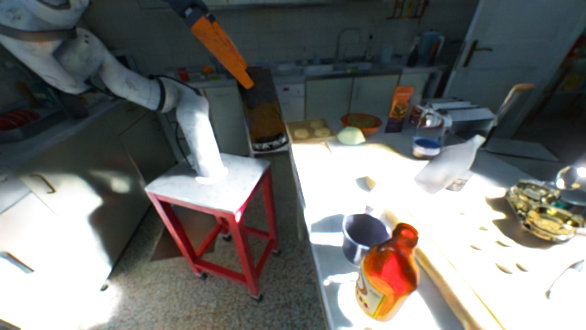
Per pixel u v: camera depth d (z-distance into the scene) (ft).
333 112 6.639
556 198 1.480
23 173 2.701
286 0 5.544
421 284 1.257
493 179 2.029
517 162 4.562
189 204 2.496
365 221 1.374
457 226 1.516
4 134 2.890
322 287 1.273
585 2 4.837
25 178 2.717
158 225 5.224
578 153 7.086
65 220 3.177
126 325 3.468
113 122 4.351
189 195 2.482
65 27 1.394
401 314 1.133
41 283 2.751
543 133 8.354
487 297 1.127
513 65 5.604
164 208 2.834
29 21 1.259
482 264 1.277
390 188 1.831
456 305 1.075
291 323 3.396
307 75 5.843
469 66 5.596
